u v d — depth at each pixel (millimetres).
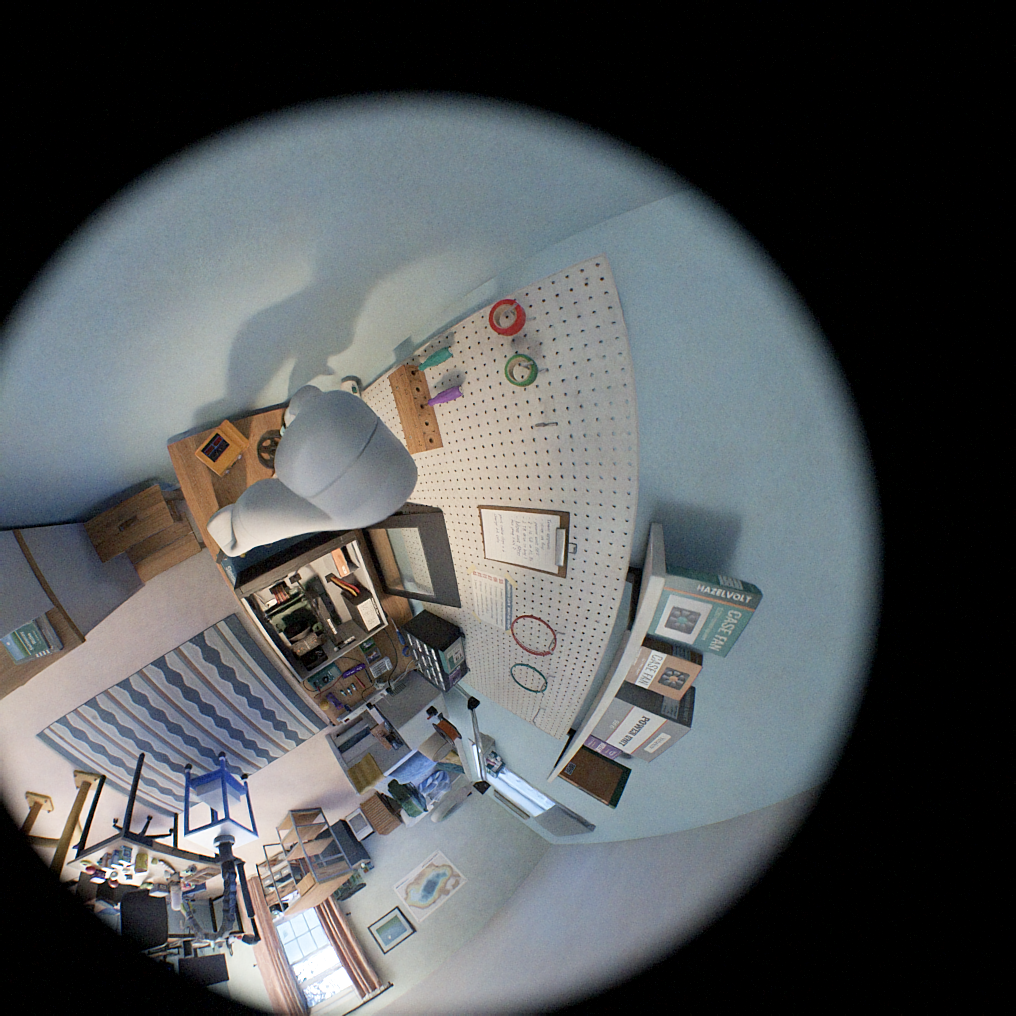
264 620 739
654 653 259
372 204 101
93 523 471
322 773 2013
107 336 99
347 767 1620
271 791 1625
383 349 522
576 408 298
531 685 722
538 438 381
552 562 479
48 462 168
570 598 479
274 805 1655
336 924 1004
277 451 143
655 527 275
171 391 296
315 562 836
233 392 448
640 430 248
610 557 367
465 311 342
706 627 184
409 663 1291
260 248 118
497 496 525
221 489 600
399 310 348
